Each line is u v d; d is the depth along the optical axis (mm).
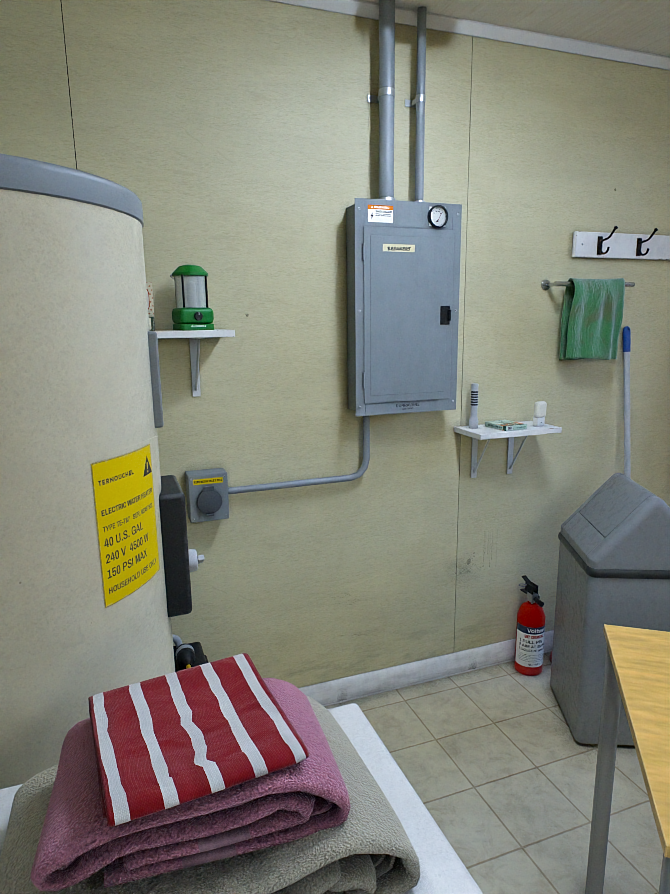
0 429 657
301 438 2009
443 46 1925
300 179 1848
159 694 556
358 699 2264
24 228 645
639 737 977
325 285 1939
